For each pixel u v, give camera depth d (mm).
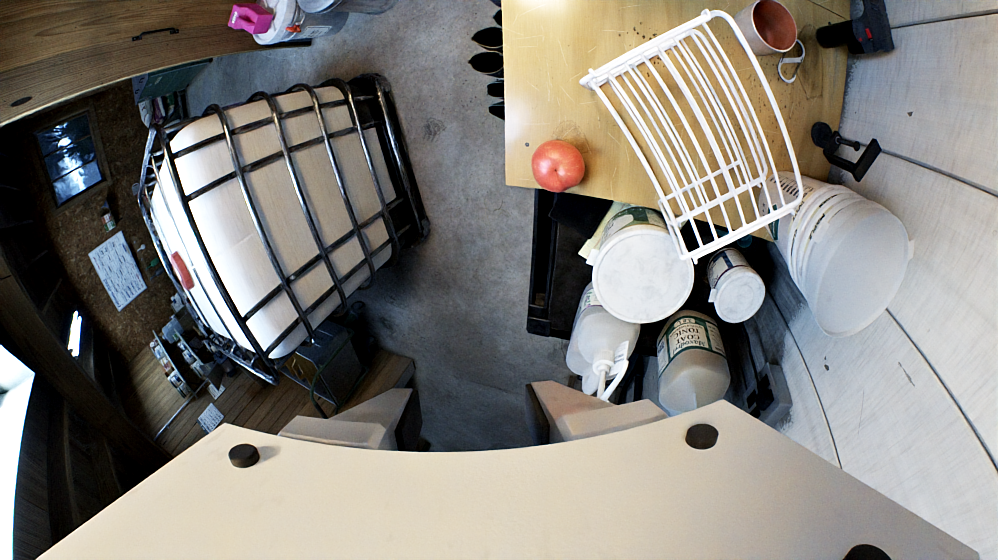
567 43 362
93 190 1364
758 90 263
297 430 55
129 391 1760
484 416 2710
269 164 845
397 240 1480
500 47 855
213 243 704
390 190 1473
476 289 1898
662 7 262
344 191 1154
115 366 1865
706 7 227
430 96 1326
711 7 223
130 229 2044
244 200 773
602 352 537
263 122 768
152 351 2130
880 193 138
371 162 1282
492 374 2303
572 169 419
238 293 798
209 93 1789
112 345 1846
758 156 322
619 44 332
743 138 322
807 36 155
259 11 737
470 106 1297
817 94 199
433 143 1471
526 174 520
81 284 1376
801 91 216
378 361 2567
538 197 633
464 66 1185
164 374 2110
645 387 1428
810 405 256
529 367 2113
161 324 2698
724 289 450
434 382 2672
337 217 1171
